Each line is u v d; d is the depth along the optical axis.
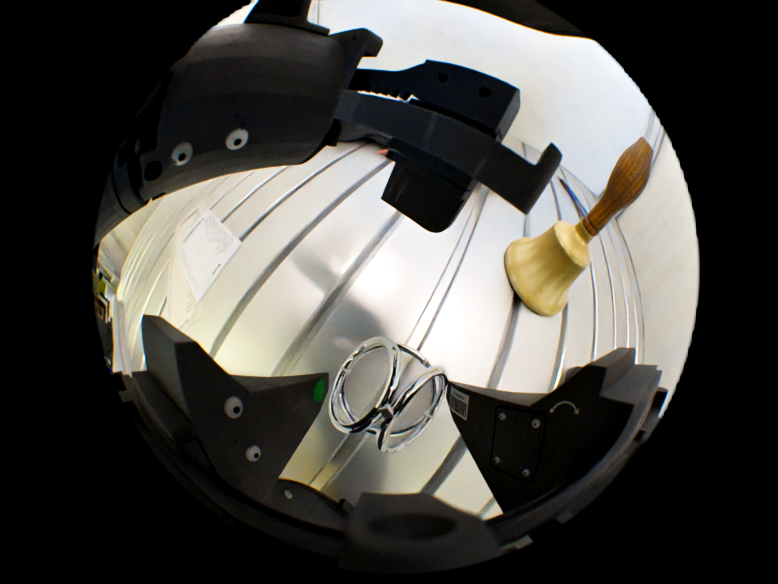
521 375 0.103
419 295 0.131
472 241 0.159
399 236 0.156
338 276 0.134
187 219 0.161
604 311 0.129
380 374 0.104
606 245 0.193
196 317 0.102
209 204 0.175
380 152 0.217
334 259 0.141
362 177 0.197
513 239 0.165
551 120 0.264
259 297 0.121
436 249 0.152
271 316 0.115
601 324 0.121
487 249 0.156
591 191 0.311
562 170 0.323
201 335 0.096
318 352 0.107
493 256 0.153
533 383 0.100
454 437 0.084
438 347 0.114
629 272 0.172
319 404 0.068
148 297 0.093
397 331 0.118
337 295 0.140
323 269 0.136
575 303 0.134
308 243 0.147
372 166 0.209
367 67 0.368
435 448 0.080
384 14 0.165
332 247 0.146
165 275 0.115
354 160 0.216
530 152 0.328
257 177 0.200
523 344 0.115
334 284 0.131
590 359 0.103
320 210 0.167
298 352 0.116
